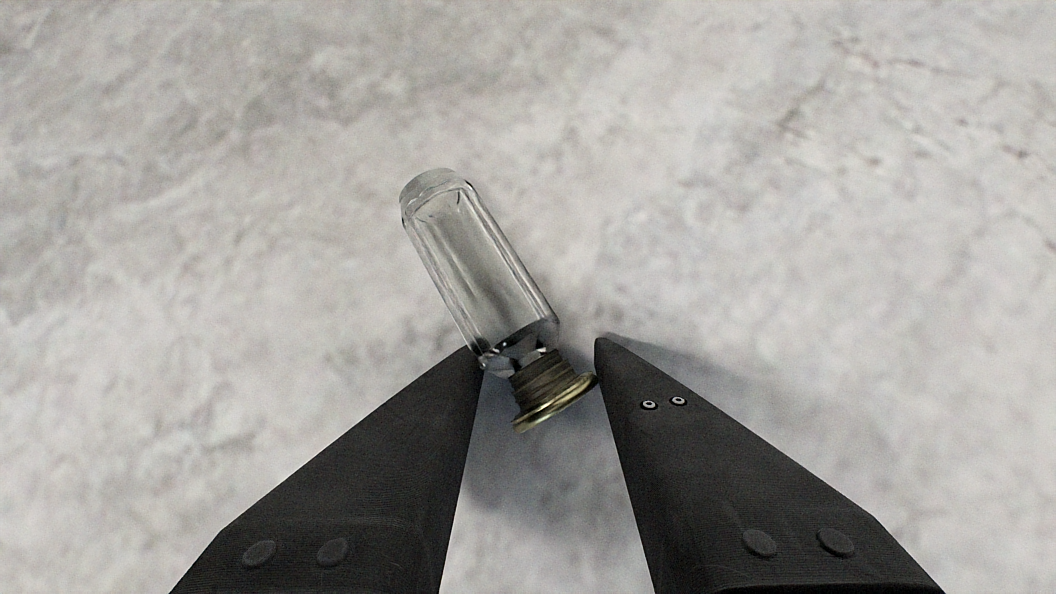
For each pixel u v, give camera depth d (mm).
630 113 173
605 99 175
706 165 167
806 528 64
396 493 74
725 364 153
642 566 142
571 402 123
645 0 183
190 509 152
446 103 178
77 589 149
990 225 157
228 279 168
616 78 177
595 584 142
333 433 155
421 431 93
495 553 145
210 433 157
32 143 185
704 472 77
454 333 160
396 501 72
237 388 160
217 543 65
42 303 170
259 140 179
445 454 89
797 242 160
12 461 159
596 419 151
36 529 154
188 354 163
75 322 168
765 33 177
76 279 171
